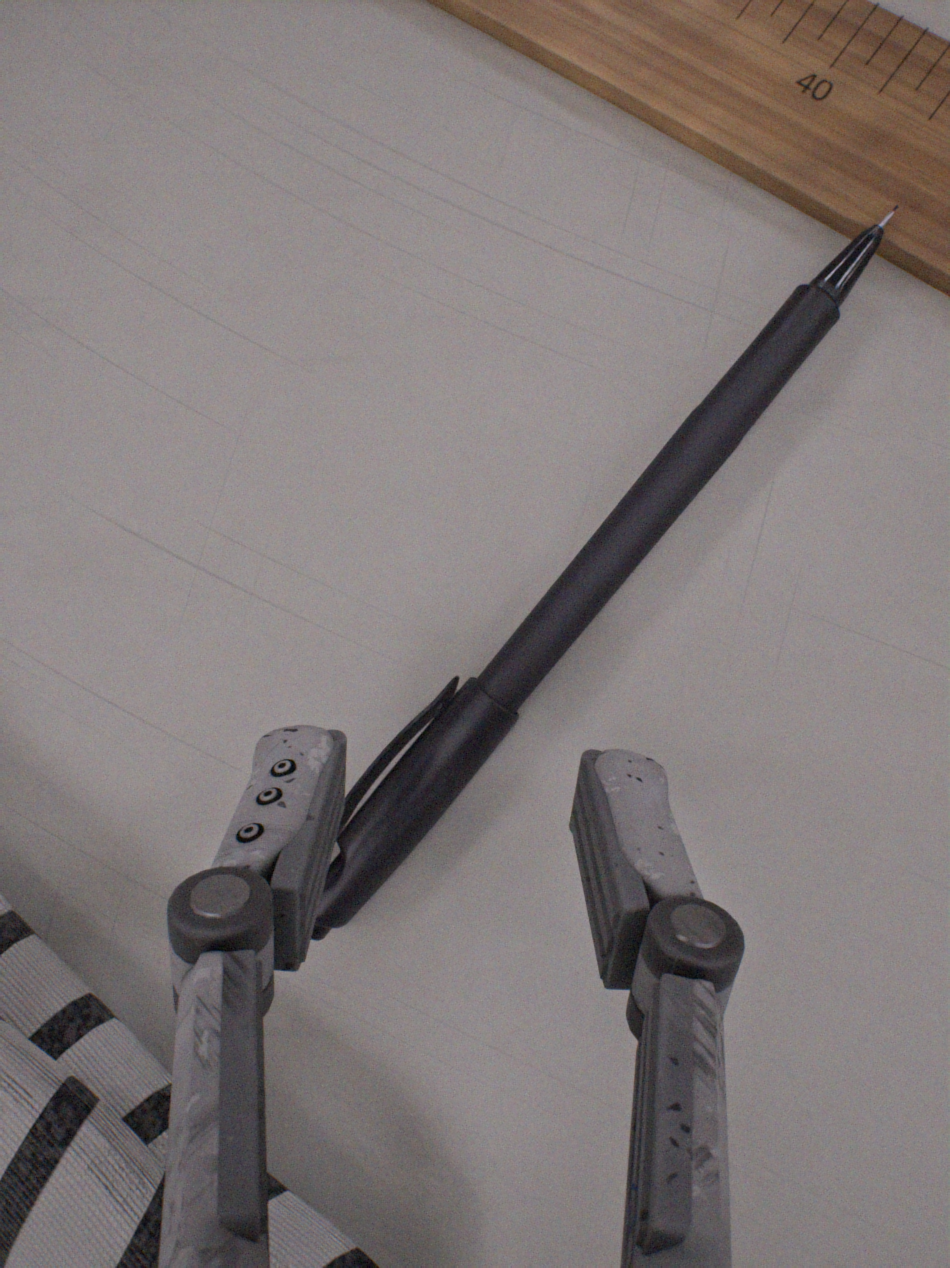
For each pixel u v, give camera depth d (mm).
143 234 192
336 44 186
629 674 161
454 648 168
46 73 202
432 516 171
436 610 169
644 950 109
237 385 183
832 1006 148
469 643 167
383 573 172
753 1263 146
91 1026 161
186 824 176
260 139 188
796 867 151
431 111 180
